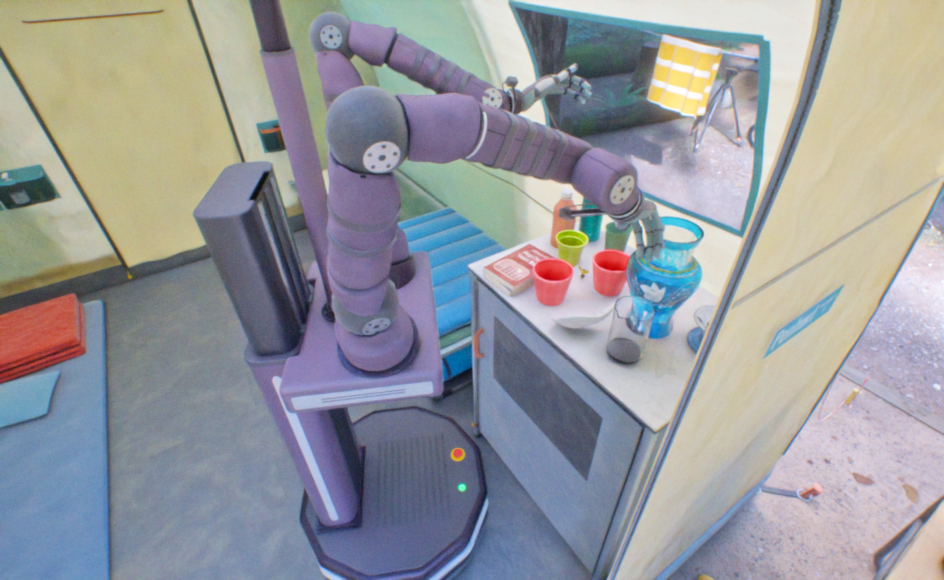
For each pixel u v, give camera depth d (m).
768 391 0.856
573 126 1.548
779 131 0.964
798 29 0.779
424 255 1.229
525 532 1.612
